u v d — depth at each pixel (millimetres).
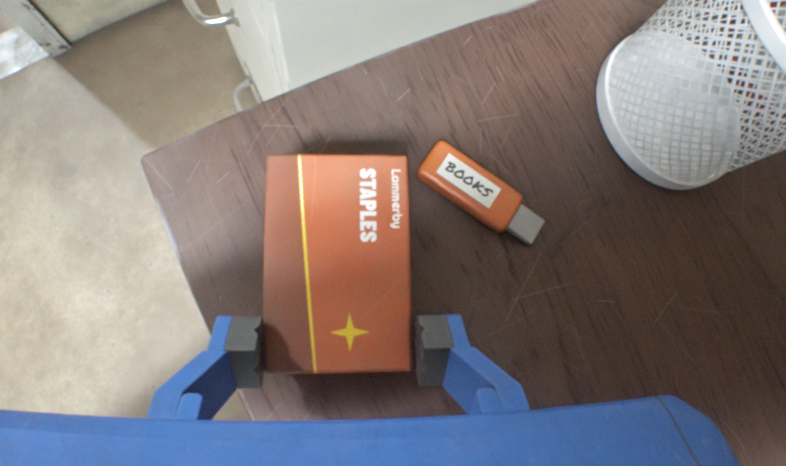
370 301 156
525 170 203
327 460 97
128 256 878
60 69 918
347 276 157
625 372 194
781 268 213
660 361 197
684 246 207
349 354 153
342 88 199
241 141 190
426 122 201
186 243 181
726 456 100
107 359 842
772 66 205
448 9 273
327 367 151
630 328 198
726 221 213
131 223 888
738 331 204
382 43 278
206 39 967
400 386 182
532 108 208
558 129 208
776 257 214
